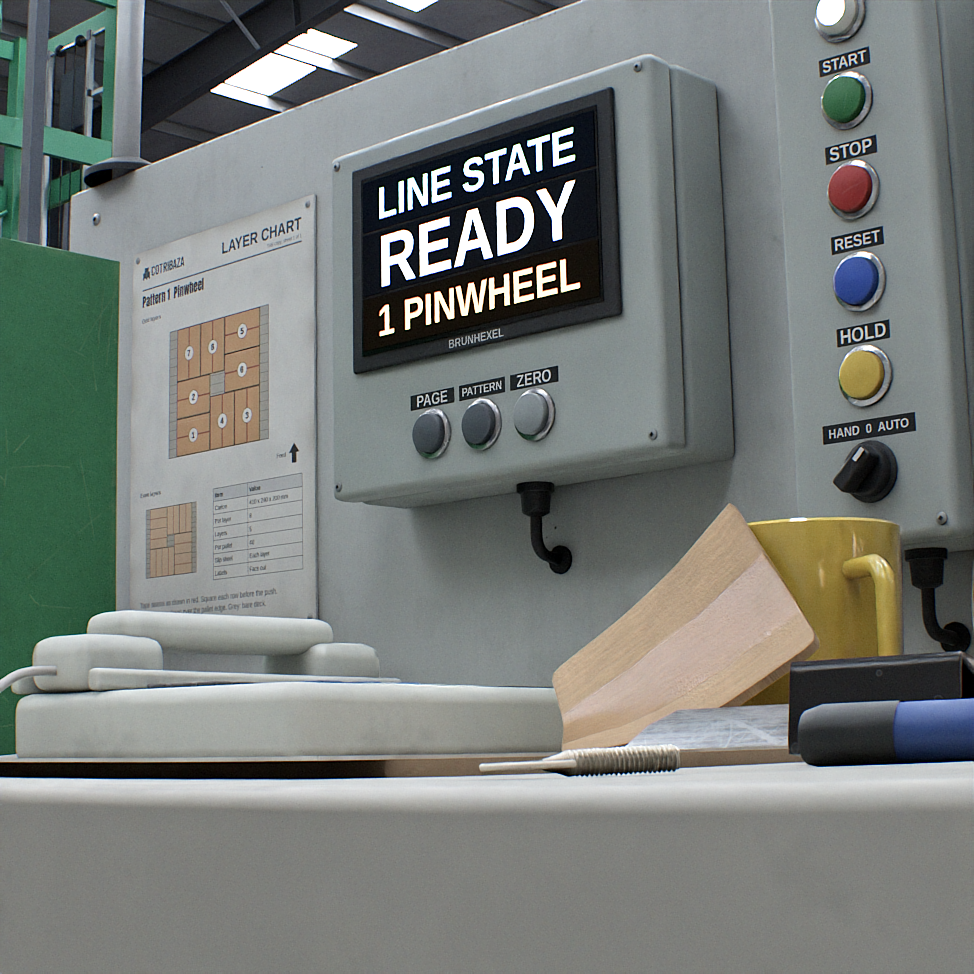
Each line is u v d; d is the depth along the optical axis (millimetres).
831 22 902
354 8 26060
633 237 1003
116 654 832
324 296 1273
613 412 1002
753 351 1022
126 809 244
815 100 917
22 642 1093
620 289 1004
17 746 844
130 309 1429
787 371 1005
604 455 1005
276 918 221
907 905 163
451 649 1158
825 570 749
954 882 160
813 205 912
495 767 250
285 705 732
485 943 198
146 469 1390
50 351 1133
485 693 821
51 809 256
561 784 201
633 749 257
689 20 1075
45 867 256
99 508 1146
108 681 815
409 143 1133
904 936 163
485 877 199
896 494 865
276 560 1277
